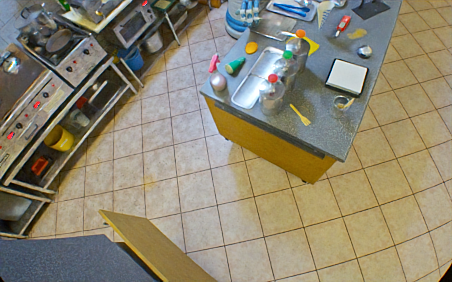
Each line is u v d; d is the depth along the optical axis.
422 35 2.320
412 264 1.431
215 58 1.164
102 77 2.459
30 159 2.119
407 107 1.984
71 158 2.283
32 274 0.547
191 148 2.134
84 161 2.243
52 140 2.093
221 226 1.789
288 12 1.528
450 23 2.341
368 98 1.161
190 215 1.862
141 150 2.204
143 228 1.421
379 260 1.496
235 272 1.623
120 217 1.304
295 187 1.838
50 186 2.171
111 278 0.764
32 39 1.707
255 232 1.732
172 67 2.631
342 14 1.454
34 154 2.139
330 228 1.658
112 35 2.104
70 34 1.771
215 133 2.166
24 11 1.670
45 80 1.594
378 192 1.712
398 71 2.166
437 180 1.659
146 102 2.458
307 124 1.148
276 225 1.731
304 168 1.439
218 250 1.711
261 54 1.382
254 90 1.285
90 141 2.341
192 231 1.803
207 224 1.811
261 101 1.121
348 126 1.109
